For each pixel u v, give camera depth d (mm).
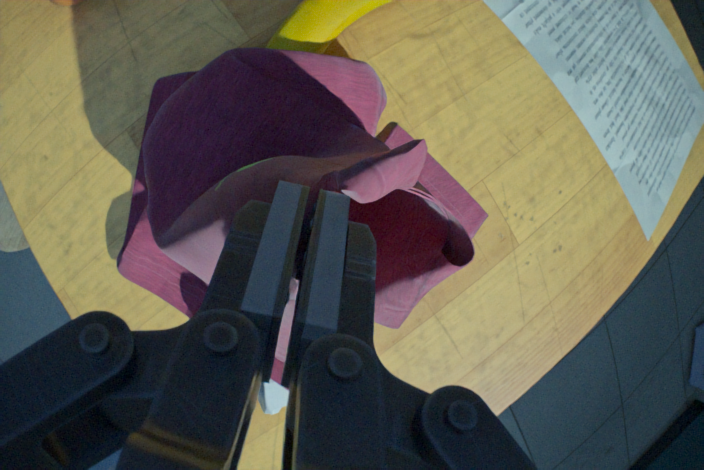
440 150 272
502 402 293
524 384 295
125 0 237
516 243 284
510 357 291
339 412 58
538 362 295
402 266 221
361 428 56
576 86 283
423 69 267
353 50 260
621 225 297
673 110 301
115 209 249
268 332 70
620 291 302
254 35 252
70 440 59
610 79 287
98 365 53
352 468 52
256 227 87
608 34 285
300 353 69
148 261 246
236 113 214
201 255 177
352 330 74
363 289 81
